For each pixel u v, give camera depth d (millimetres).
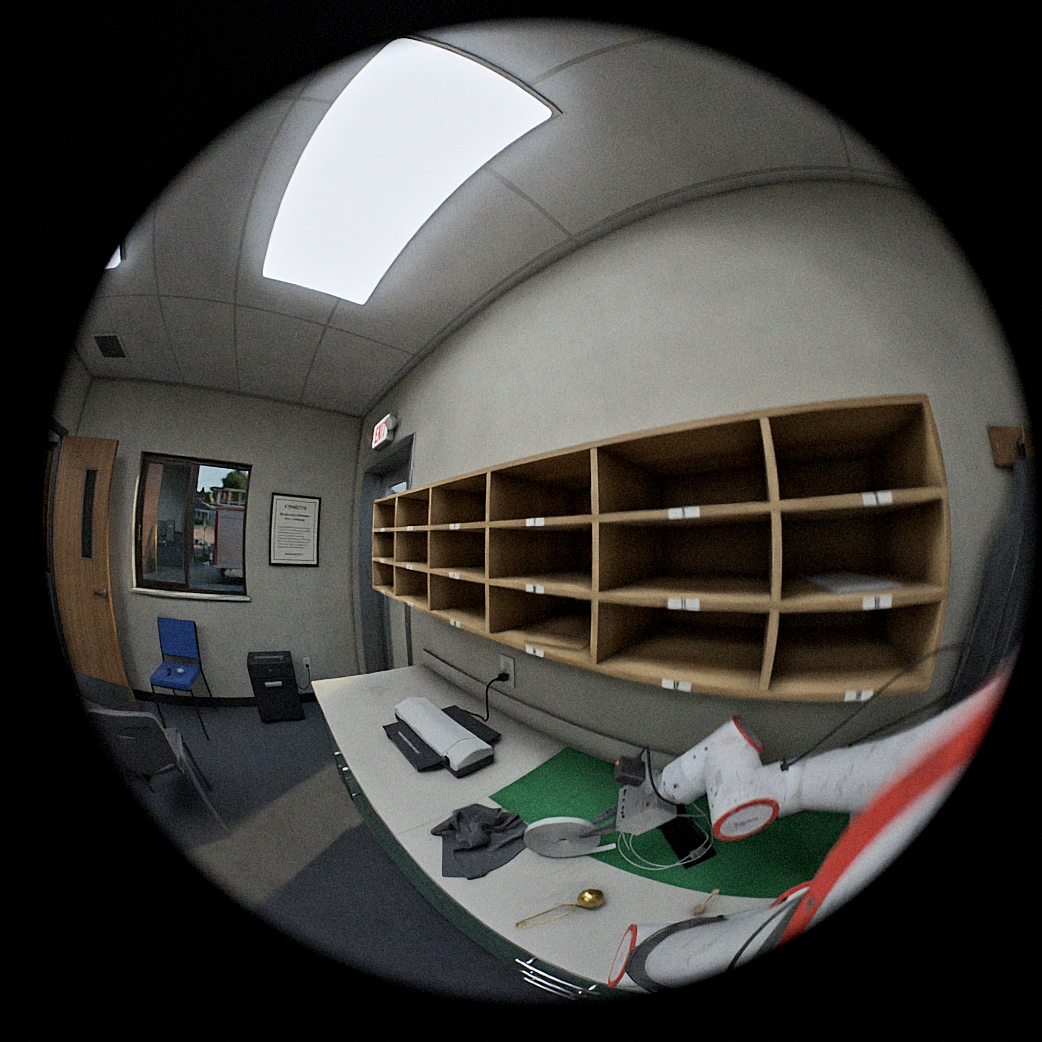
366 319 1241
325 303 1032
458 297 1197
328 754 1269
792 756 365
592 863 294
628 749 632
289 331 1140
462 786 537
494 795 514
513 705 921
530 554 689
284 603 1866
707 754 281
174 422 1088
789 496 479
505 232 829
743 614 522
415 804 439
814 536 437
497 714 936
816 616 413
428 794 485
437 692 1066
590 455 496
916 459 175
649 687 645
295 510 2016
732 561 553
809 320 421
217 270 478
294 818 597
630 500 530
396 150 345
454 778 565
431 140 341
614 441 431
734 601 302
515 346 1088
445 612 744
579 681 781
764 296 491
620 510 496
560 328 938
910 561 200
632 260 750
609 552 459
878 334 295
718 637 482
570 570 788
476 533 884
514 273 1064
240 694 1349
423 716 760
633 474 549
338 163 310
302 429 2069
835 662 256
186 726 671
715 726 515
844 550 389
